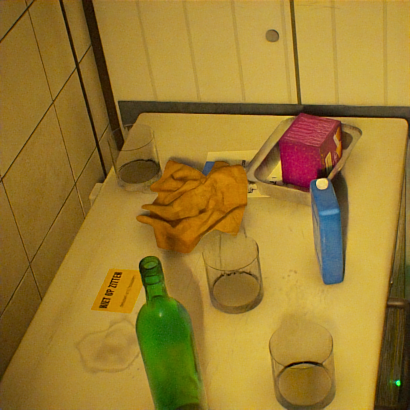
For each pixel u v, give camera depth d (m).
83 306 1.506
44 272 1.771
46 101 1.745
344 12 1.763
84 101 1.922
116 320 1.470
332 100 1.894
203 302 1.477
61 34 1.796
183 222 1.580
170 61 1.929
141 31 1.898
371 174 1.687
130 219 1.674
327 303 1.439
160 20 1.872
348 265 1.502
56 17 1.770
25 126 1.665
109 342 1.434
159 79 1.964
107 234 1.648
